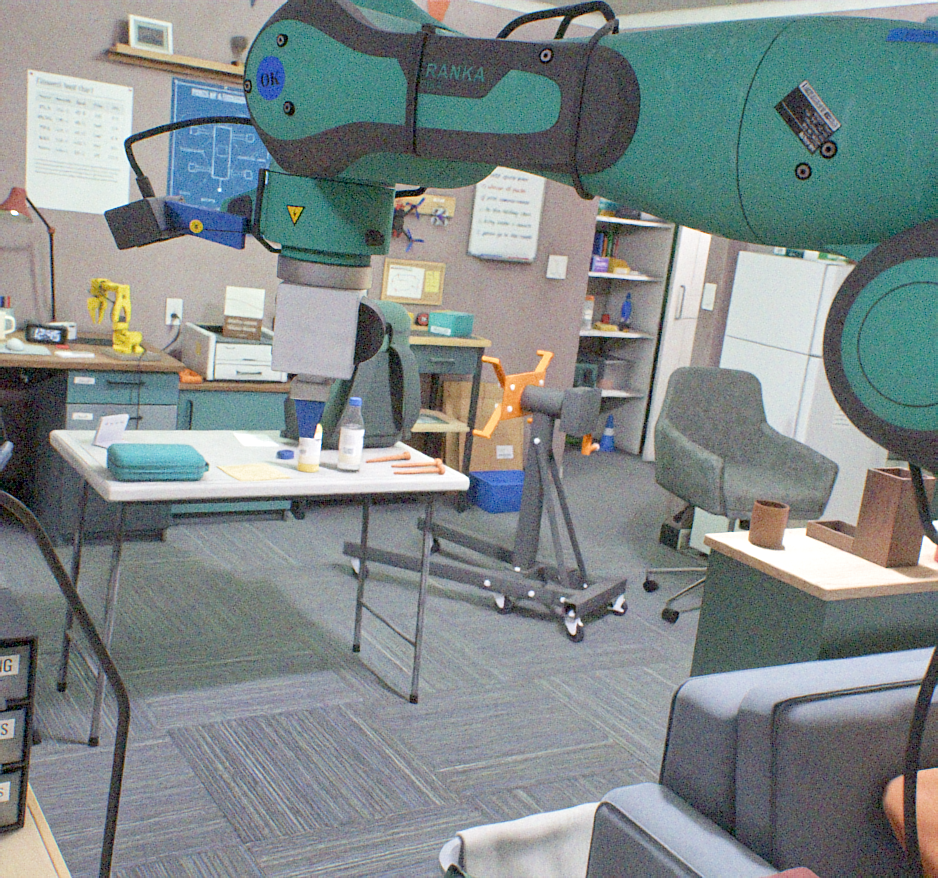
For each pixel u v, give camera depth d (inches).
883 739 81.02
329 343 32.60
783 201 22.82
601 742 143.04
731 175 23.21
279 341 32.52
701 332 221.49
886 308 19.07
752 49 23.04
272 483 126.35
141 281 209.24
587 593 177.26
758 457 200.50
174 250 210.87
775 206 23.01
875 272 19.43
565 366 260.63
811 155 22.04
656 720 151.14
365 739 136.24
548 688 156.39
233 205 34.40
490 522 229.93
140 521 191.19
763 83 22.57
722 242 216.88
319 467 134.88
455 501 241.88
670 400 193.42
